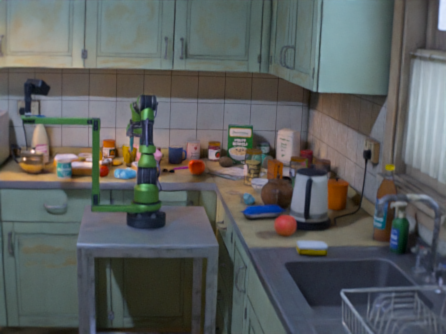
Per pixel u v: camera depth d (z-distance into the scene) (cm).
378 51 263.5
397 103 258.9
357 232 258.4
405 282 214.1
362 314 183.9
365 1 258.4
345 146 322.3
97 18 330.4
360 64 263.6
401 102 256.8
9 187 313.5
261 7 340.6
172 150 363.0
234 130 368.4
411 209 242.2
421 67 250.1
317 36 259.5
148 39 336.4
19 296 327.4
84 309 265.5
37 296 328.3
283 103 385.7
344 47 261.3
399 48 254.2
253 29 342.5
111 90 370.4
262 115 385.5
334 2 256.8
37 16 325.9
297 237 249.6
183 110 378.5
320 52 260.4
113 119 374.0
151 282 335.0
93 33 331.6
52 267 326.1
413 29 251.2
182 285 338.1
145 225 281.7
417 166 245.5
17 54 328.9
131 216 284.3
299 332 171.8
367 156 278.6
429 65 255.2
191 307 340.7
